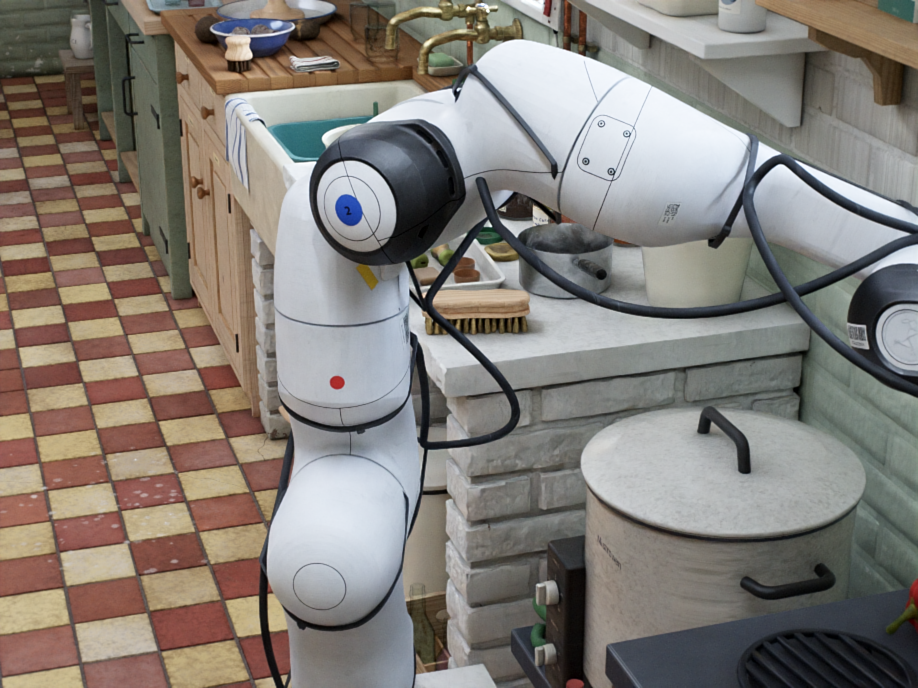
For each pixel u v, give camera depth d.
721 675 1.710
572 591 2.175
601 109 1.151
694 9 2.465
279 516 1.367
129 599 3.502
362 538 1.329
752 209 1.124
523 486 2.470
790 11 2.118
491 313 2.449
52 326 4.927
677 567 2.010
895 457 2.329
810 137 2.452
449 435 2.498
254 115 3.762
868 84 2.286
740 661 1.701
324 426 1.374
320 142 4.007
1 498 3.922
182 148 4.861
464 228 1.260
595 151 1.146
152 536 3.752
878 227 1.196
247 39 4.000
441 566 3.270
